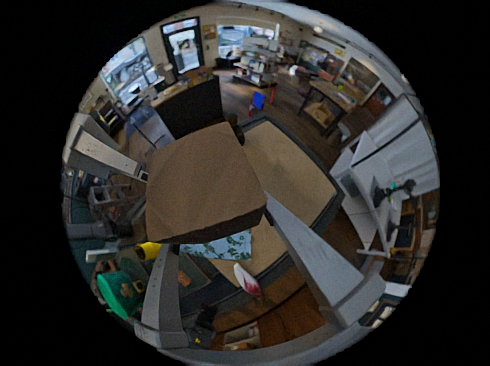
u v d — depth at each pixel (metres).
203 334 0.110
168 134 1.544
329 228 1.303
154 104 0.738
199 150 0.062
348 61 1.509
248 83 2.130
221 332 0.678
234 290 0.314
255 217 0.062
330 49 1.569
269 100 1.930
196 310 0.263
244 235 0.348
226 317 0.839
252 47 1.160
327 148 1.685
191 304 0.343
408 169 0.520
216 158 0.058
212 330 0.139
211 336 0.112
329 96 1.057
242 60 1.779
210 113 1.438
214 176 0.054
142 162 1.348
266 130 0.475
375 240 1.256
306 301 0.722
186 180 0.053
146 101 1.676
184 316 0.222
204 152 0.061
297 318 0.548
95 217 0.408
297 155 0.450
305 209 0.390
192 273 0.484
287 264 0.338
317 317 0.426
